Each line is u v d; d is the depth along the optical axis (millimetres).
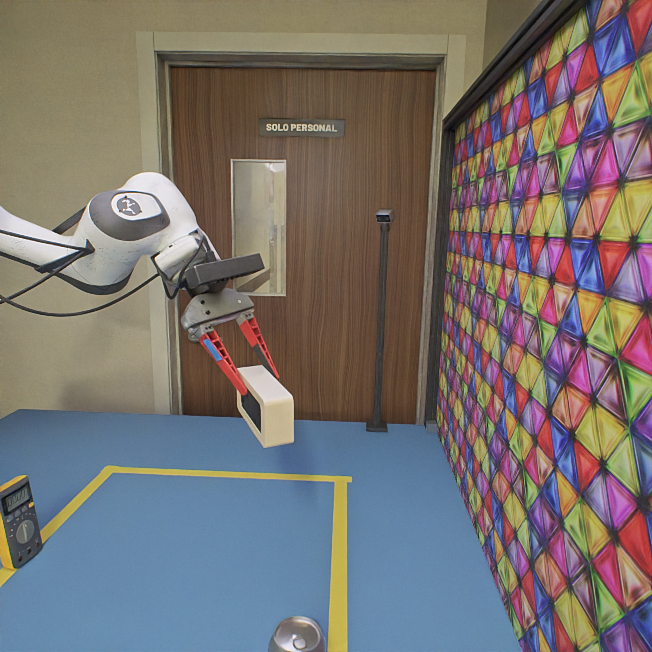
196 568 871
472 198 1103
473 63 1826
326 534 973
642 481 434
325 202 2045
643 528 430
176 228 775
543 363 666
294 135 1996
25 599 793
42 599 793
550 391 640
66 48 1854
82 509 1042
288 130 1993
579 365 561
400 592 823
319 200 2044
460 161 1244
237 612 774
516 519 754
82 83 1876
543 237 679
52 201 1964
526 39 683
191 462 1254
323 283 2110
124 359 2082
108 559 890
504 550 806
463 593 824
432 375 1459
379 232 2063
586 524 533
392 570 875
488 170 975
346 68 1939
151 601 793
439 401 1437
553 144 654
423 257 2077
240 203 4156
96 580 837
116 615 764
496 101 933
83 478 1166
